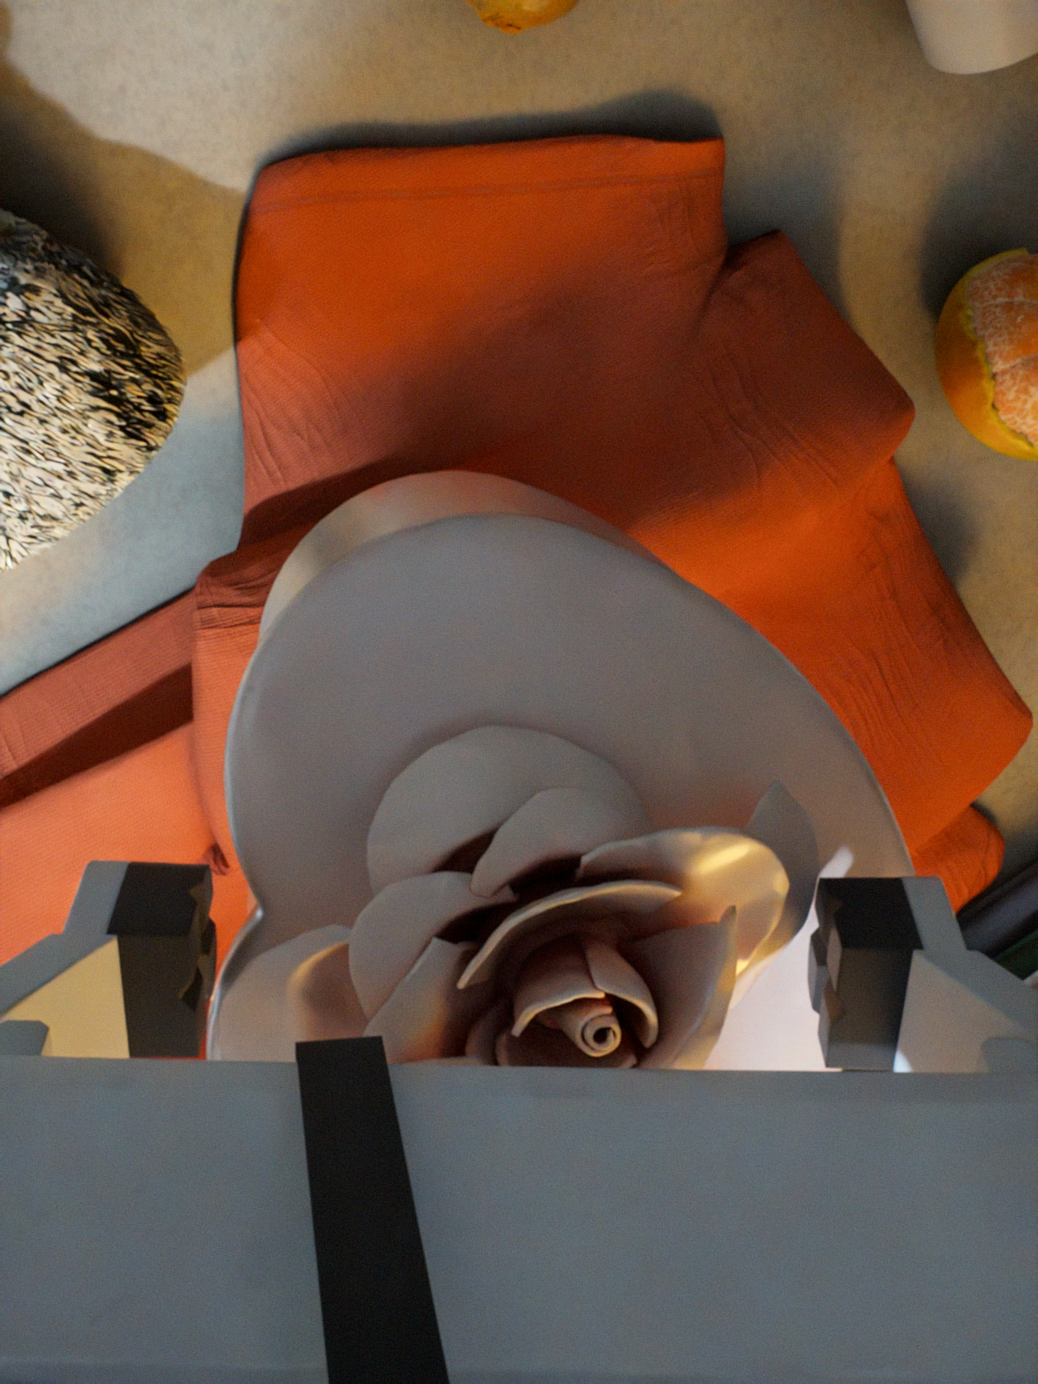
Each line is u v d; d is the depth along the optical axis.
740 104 0.598
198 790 0.611
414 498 0.252
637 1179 0.161
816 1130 0.166
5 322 0.482
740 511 0.586
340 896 0.221
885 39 0.604
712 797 0.225
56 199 0.534
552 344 0.614
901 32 0.604
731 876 0.204
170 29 0.520
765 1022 0.235
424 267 0.583
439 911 0.203
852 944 0.207
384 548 0.217
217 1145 0.163
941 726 0.691
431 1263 0.151
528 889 0.217
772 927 0.208
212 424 0.592
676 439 0.599
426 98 0.559
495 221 0.582
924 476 0.714
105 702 0.629
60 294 0.494
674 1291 0.150
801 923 0.221
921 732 0.692
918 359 0.682
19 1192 0.157
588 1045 0.199
